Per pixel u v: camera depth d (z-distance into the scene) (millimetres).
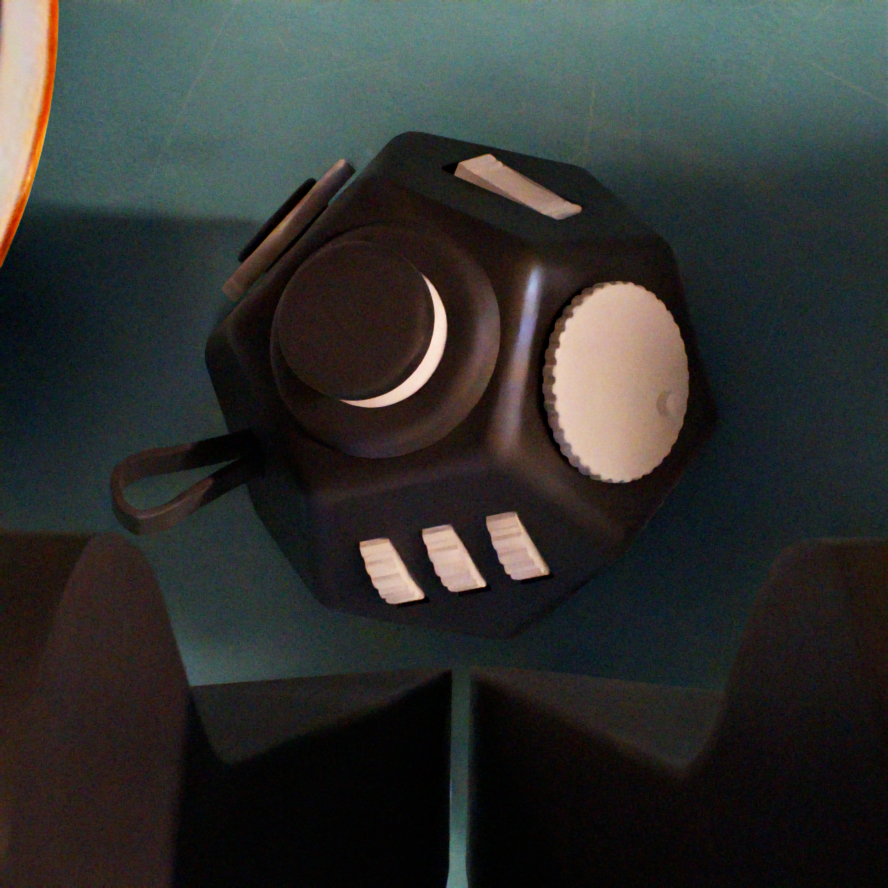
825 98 272
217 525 287
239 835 70
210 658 284
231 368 242
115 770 55
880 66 270
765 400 268
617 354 233
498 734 110
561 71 282
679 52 278
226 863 68
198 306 292
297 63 294
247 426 246
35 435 297
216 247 293
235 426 252
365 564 238
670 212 275
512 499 231
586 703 95
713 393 270
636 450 235
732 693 62
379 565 237
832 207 269
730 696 62
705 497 268
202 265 293
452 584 239
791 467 266
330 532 236
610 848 80
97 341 296
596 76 281
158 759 59
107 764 55
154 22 301
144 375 293
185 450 243
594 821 83
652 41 279
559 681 109
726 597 266
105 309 297
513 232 231
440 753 118
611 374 233
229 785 68
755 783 59
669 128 277
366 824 94
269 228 244
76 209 300
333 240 233
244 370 237
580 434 230
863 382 265
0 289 302
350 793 90
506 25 286
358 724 91
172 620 287
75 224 300
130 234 297
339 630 280
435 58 288
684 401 240
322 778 84
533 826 98
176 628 286
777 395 268
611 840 80
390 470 229
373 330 223
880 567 51
